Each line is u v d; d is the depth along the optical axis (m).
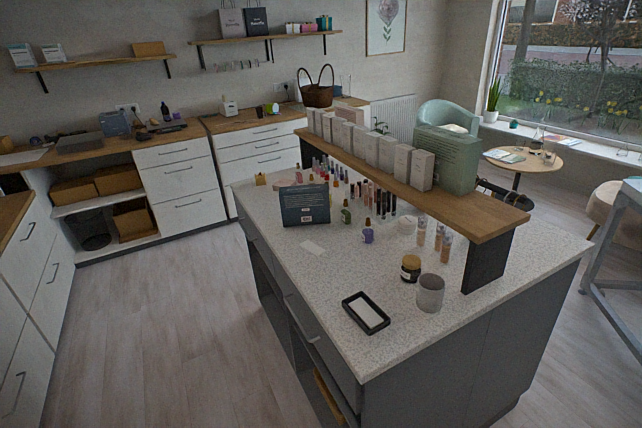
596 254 1.916
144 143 2.410
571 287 2.130
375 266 1.068
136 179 2.643
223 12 2.696
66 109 2.605
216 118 2.949
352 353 0.795
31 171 2.280
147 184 2.531
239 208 1.646
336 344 0.833
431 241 1.167
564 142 3.027
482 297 0.926
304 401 1.591
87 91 2.621
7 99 2.422
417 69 4.043
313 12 3.192
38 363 1.611
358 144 1.287
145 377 1.752
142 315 2.138
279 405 1.581
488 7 3.467
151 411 1.593
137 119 2.861
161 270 2.530
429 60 4.074
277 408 1.570
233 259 2.597
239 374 1.735
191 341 1.937
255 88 3.224
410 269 0.964
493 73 3.761
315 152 1.790
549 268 1.012
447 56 4.091
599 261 1.926
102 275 2.519
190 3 2.705
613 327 1.763
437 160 1.020
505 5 3.438
